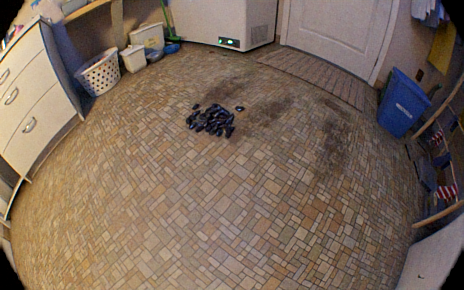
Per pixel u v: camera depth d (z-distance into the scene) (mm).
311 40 1195
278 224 455
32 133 412
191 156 614
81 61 870
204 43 1433
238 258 395
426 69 469
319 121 726
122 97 900
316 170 566
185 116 750
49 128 537
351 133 680
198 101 817
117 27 852
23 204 326
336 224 433
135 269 345
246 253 404
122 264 346
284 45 1413
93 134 703
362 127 708
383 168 546
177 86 920
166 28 1420
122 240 401
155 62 1208
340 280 305
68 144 663
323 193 508
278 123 714
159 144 651
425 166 504
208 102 807
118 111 809
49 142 596
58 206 420
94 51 933
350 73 1130
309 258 376
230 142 652
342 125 713
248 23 985
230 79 946
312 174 557
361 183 515
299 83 934
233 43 1131
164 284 329
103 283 277
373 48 813
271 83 920
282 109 773
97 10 669
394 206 423
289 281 338
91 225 410
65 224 378
